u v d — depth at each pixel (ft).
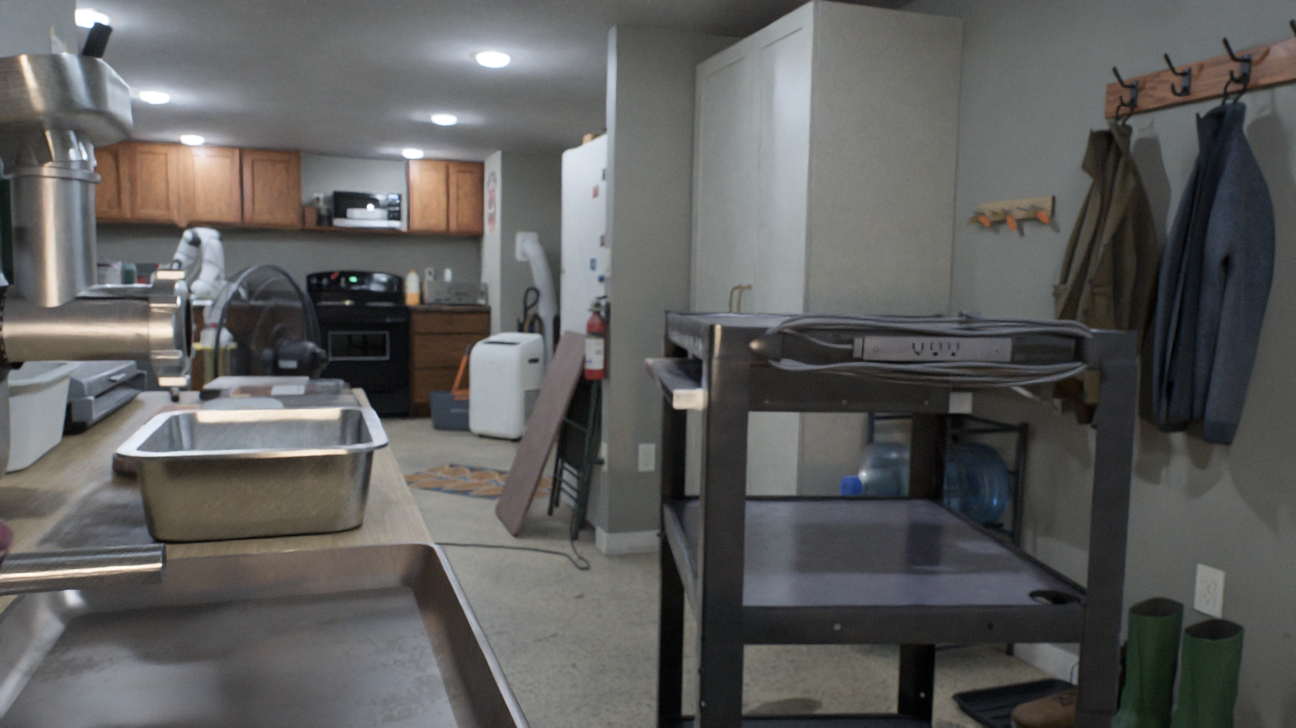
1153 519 7.493
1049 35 8.511
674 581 6.160
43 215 2.333
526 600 10.272
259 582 1.943
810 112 9.136
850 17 9.184
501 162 22.733
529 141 21.169
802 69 9.256
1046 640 4.022
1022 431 8.749
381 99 16.613
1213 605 6.975
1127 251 7.379
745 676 8.361
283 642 1.684
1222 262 6.499
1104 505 3.973
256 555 1.953
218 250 17.629
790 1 10.481
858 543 5.076
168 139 21.998
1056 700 7.270
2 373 2.393
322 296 24.276
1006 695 7.981
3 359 2.340
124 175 21.937
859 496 6.132
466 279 25.841
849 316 3.850
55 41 6.721
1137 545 7.641
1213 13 6.961
